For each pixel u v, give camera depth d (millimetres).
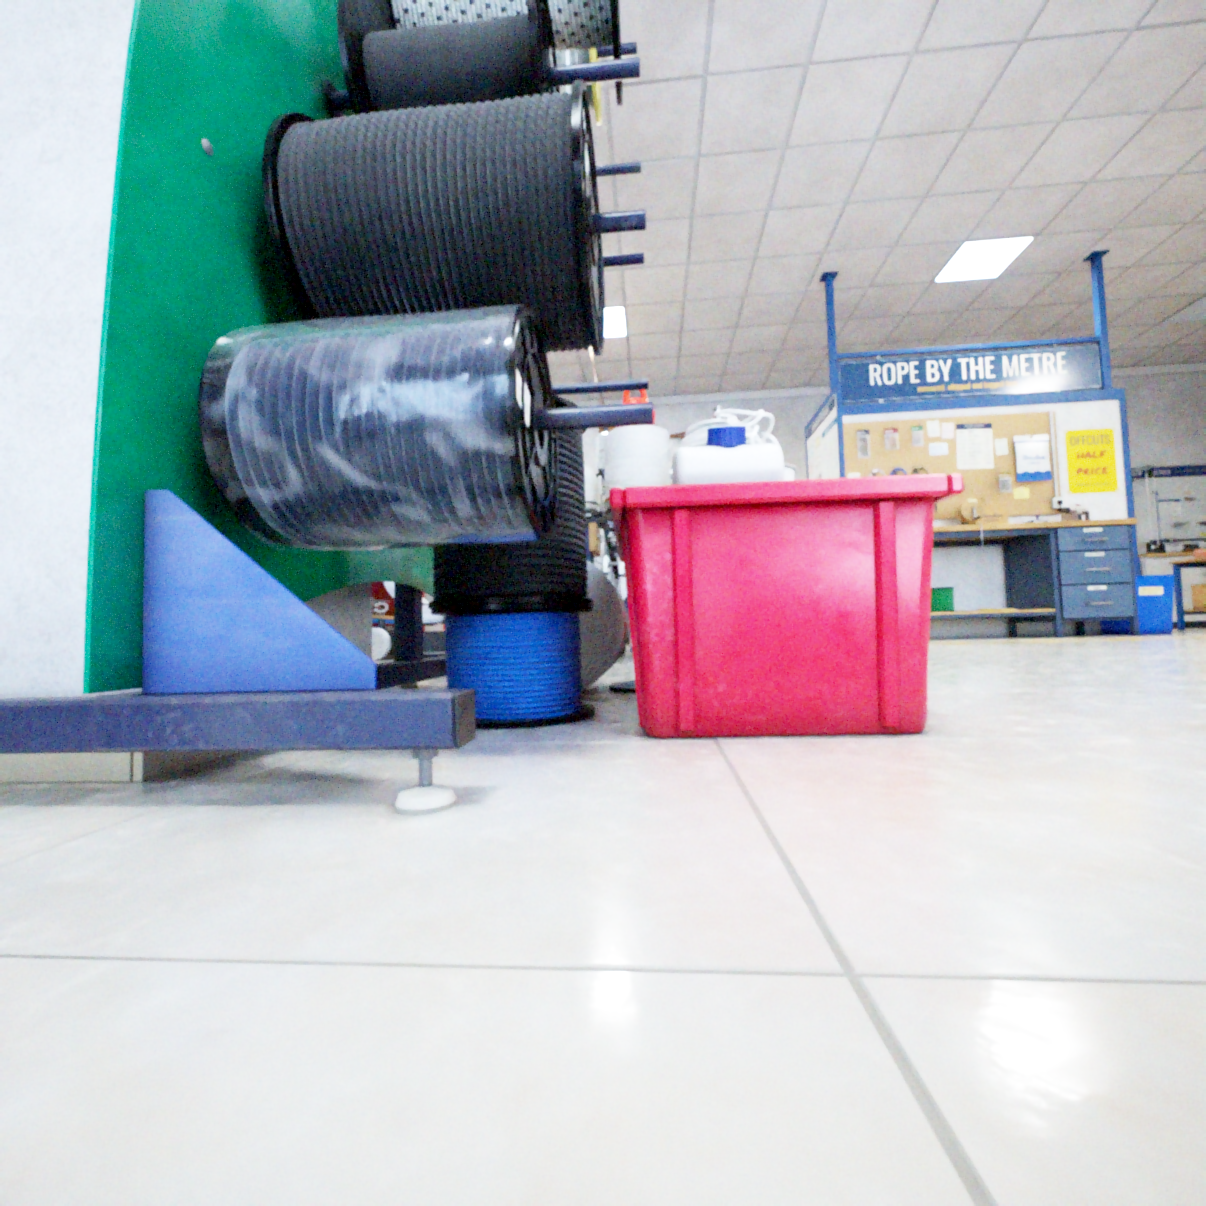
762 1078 162
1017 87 3529
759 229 4718
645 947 232
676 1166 136
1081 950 222
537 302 633
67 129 590
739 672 673
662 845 342
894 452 5186
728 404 7997
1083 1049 170
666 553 676
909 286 5571
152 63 514
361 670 466
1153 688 1043
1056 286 5640
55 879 317
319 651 470
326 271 615
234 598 479
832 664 668
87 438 570
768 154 3975
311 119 657
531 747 653
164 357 517
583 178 596
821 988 202
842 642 667
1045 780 460
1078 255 5169
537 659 825
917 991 199
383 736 421
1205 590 5492
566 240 585
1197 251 5159
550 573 832
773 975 212
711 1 3006
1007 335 6576
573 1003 198
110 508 461
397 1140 146
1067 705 866
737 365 7135
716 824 376
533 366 563
